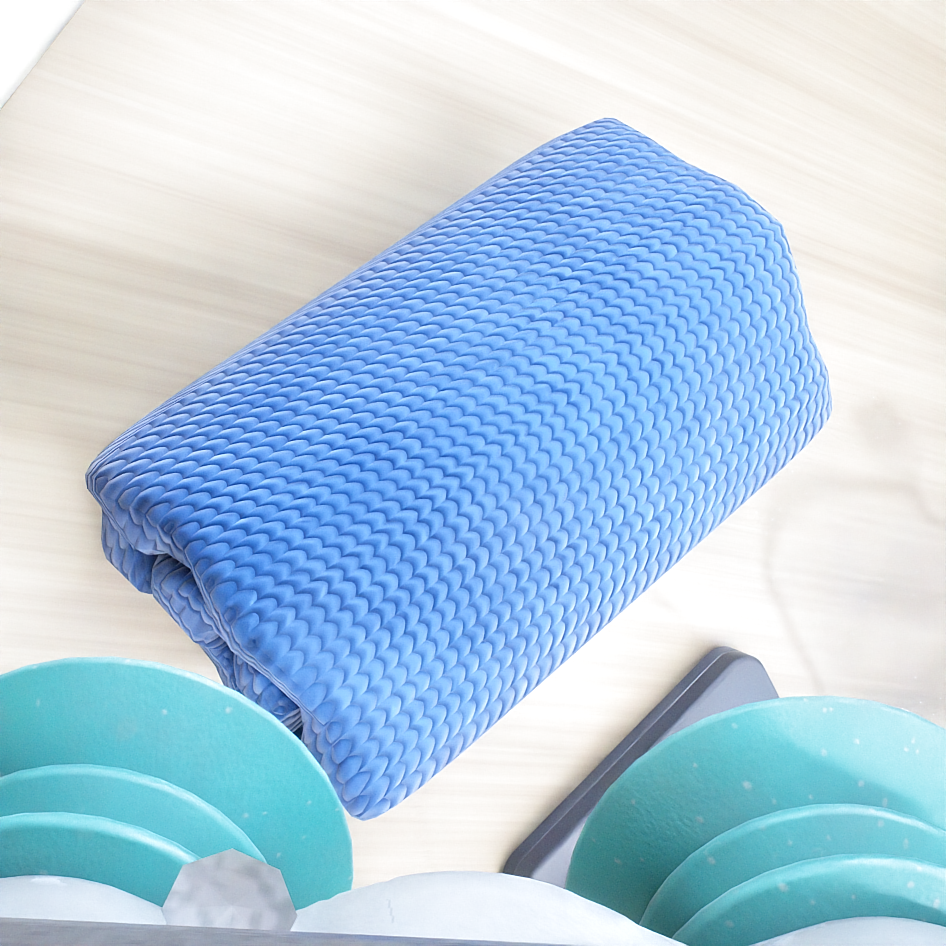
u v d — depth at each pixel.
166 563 0.165
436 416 0.154
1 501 0.178
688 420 0.168
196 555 0.146
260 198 0.190
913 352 0.271
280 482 0.149
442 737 0.158
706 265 0.167
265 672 0.150
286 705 0.159
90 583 0.187
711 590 0.252
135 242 0.182
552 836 0.233
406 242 0.174
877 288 0.262
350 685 0.148
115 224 0.180
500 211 0.173
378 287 0.167
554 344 0.159
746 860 0.086
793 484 0.259
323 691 0.147
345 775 0.153
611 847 0.094
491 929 0.072
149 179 0.181
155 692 0.089
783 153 0.243
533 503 0.156
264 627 0.143
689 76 0.228
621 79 0.221
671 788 0.092
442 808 0.227
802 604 0.266
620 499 0.164
